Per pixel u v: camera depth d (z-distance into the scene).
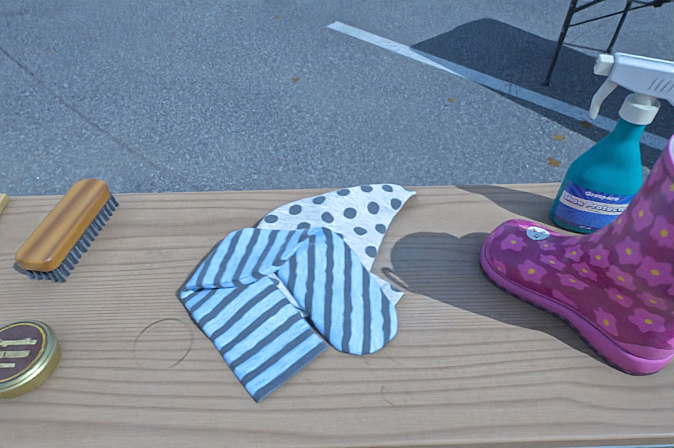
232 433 0.425
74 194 0.600
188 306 0.514
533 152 2.039
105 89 2.478
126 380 0.463
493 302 0.524
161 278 0.554
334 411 0.438
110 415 0.438
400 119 2.238
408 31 2.961
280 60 2.695
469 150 2.055
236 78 2.547
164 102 2.376
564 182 0.574
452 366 0.469
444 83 2.482
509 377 0.460
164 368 0.471
